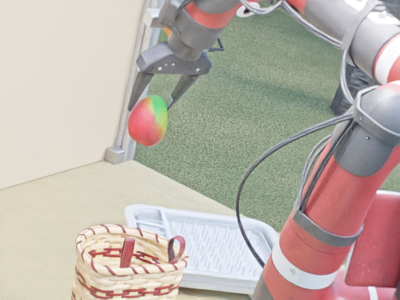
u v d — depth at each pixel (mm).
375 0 1879
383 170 1684
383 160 1670
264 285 1879
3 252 2591
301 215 1767
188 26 1957
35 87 2835
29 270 2543
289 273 1825
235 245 2721
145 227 2769
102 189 3009
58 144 2997
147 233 2314
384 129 1645
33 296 2447
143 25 3072
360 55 1854
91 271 2144
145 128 2099
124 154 3188
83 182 3022
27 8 2703
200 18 1938
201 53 2020
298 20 1935
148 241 2314
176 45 1999
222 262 2688
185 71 2060
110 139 3176
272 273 1855
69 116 2989
